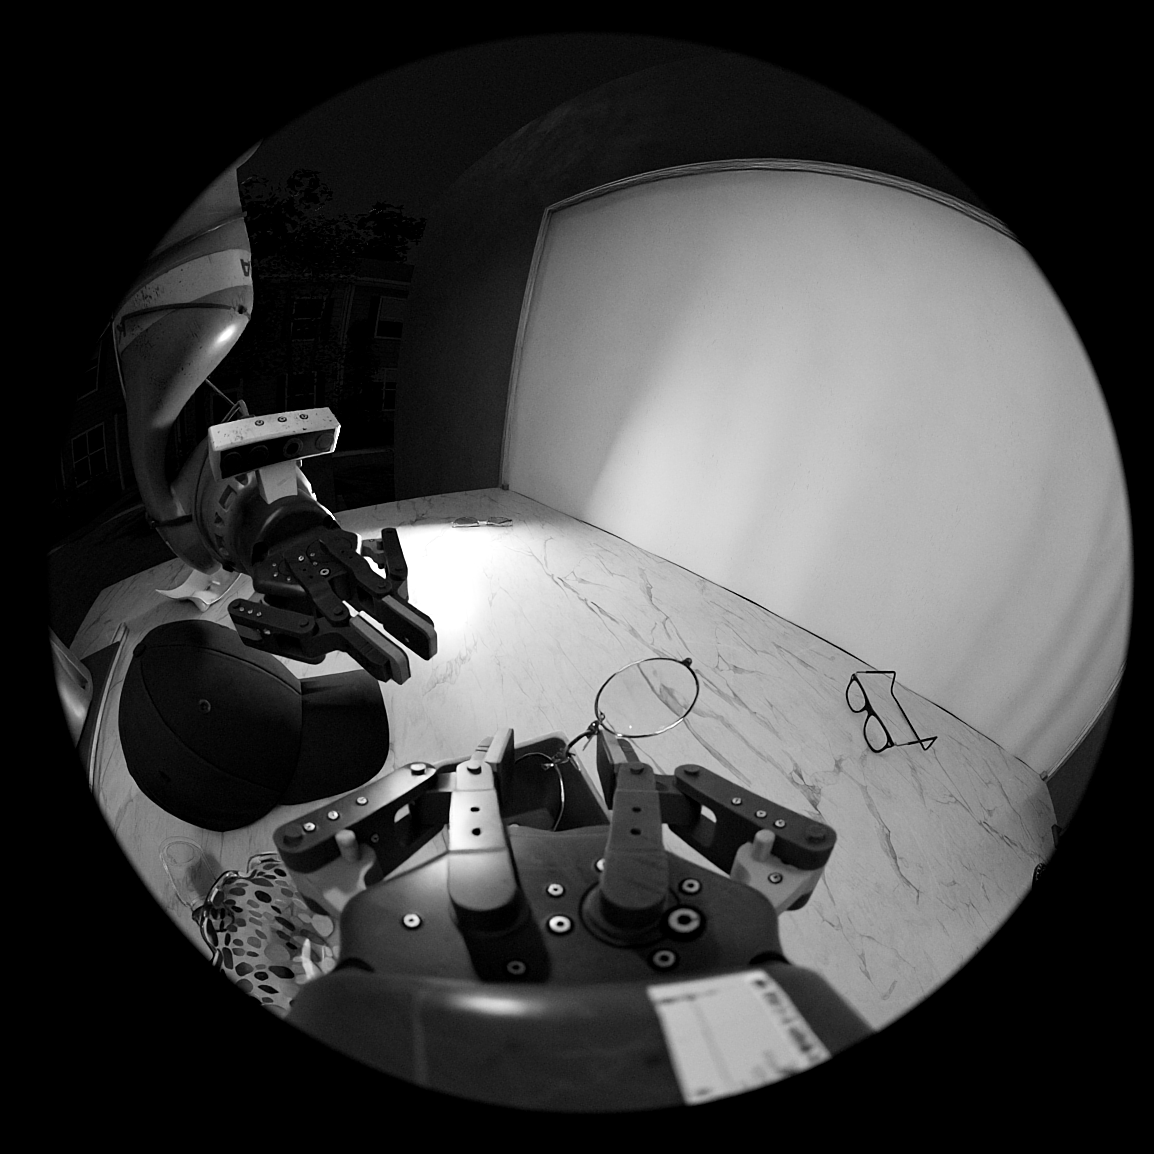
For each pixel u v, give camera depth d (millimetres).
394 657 115
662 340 527
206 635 105
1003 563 201
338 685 197
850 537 413
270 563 119
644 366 575
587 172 471
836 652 448
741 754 260
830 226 205
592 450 726
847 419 361
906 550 347
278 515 123
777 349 394
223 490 110
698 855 168
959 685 282
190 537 109
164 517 82
